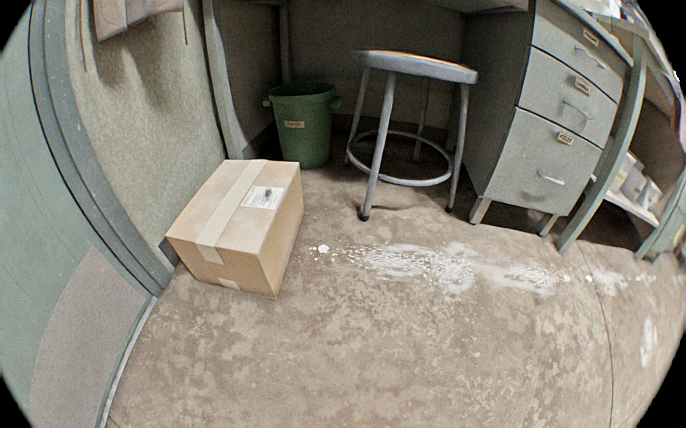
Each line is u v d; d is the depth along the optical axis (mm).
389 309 492
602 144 318
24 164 103
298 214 652
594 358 261
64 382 120
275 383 367
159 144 439
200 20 411
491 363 367
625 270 434
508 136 438
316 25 781
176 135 489
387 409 328
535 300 462
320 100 702
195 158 584
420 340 433
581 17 134
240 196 498
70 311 206
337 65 900
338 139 1097
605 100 239
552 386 270
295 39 839
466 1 373
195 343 408
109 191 310
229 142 661
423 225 683
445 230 668
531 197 522
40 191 150
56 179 185
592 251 555
